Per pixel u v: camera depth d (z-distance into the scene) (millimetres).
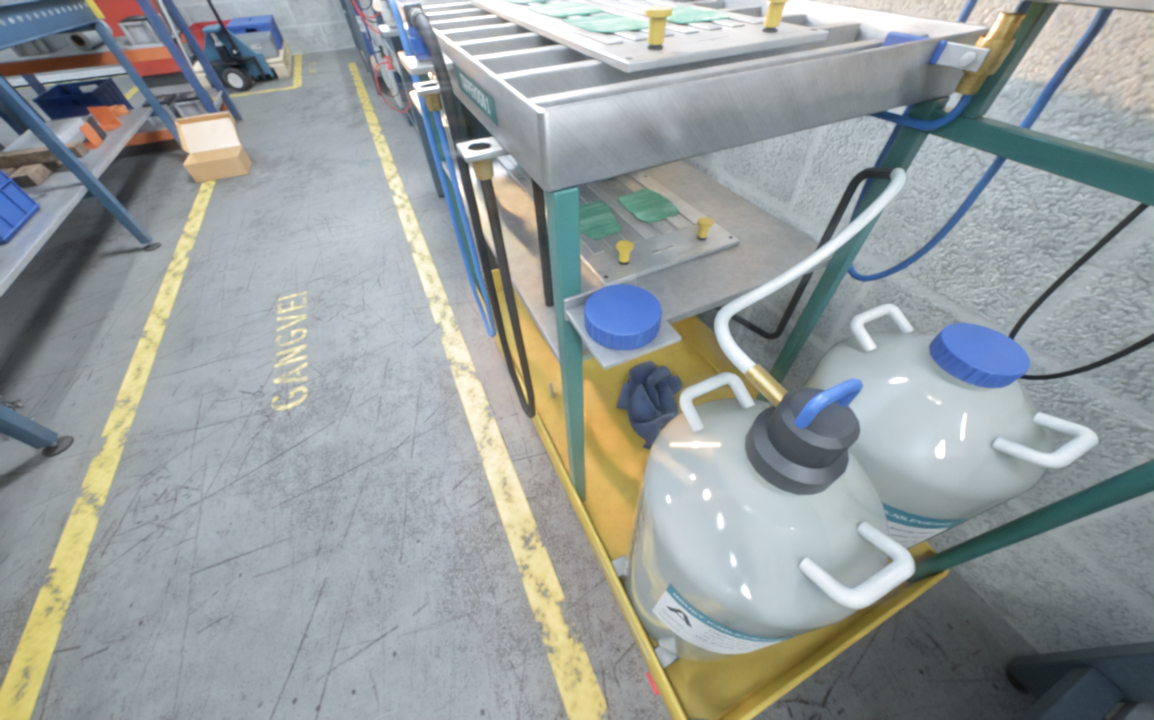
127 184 2379
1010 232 611
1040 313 611
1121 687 597
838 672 767
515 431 1150
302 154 2615
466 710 746
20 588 909
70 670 805
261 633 837
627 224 730
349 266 1735
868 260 821
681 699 638
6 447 1165
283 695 768
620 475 896
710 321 1386
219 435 1171
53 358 1407
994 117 585
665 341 393
